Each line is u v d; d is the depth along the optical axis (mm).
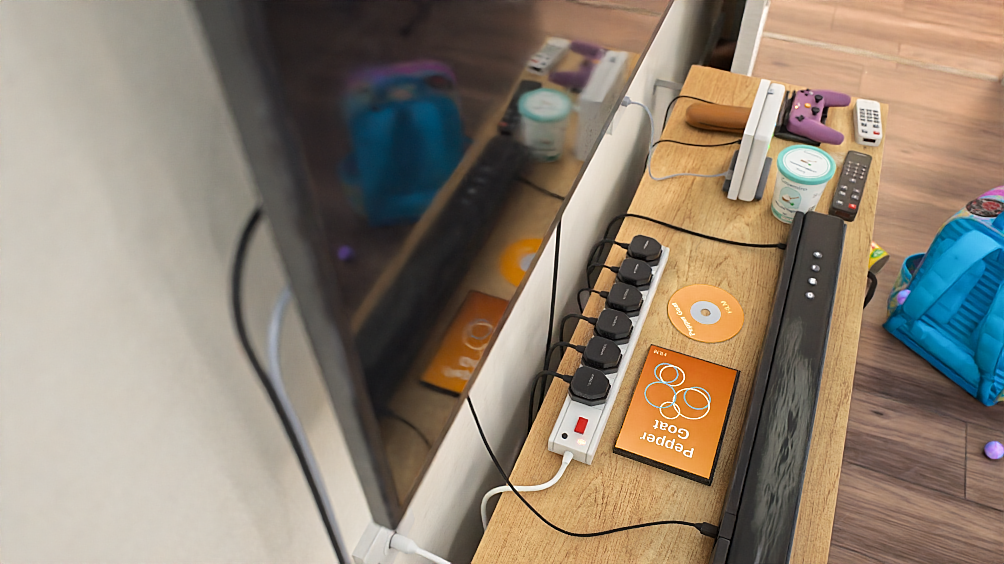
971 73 2460
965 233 1433
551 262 1217
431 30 360
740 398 1088
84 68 309
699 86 1601
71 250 329
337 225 328
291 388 546
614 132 1408
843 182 1356
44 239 314
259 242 460
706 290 1224
